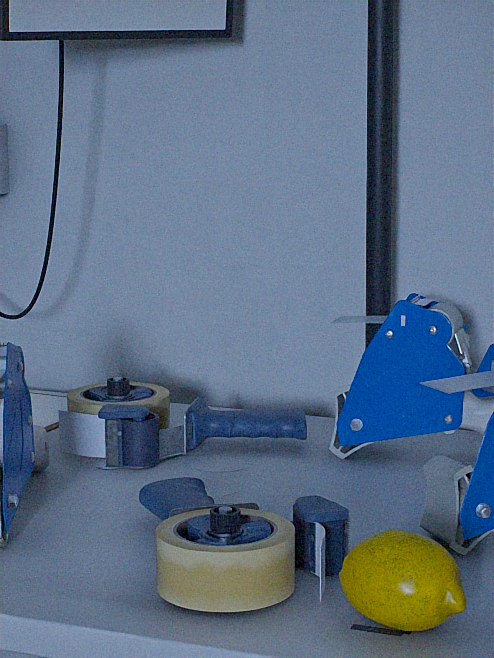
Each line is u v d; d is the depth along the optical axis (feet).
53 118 6.208
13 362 4.555
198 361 6.163
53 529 4.584
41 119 6.229
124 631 3.817
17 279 6.410
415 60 5.605
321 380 5.977
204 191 6.016
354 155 5.759
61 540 4.486
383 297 5.576
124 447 5.182
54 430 5.687
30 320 6.423
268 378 6.061
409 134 5.664
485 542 4.440
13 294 6.431
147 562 4.299
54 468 5.206
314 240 5.881
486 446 4.305
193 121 5.979
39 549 4.412
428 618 3.706
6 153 6.303
